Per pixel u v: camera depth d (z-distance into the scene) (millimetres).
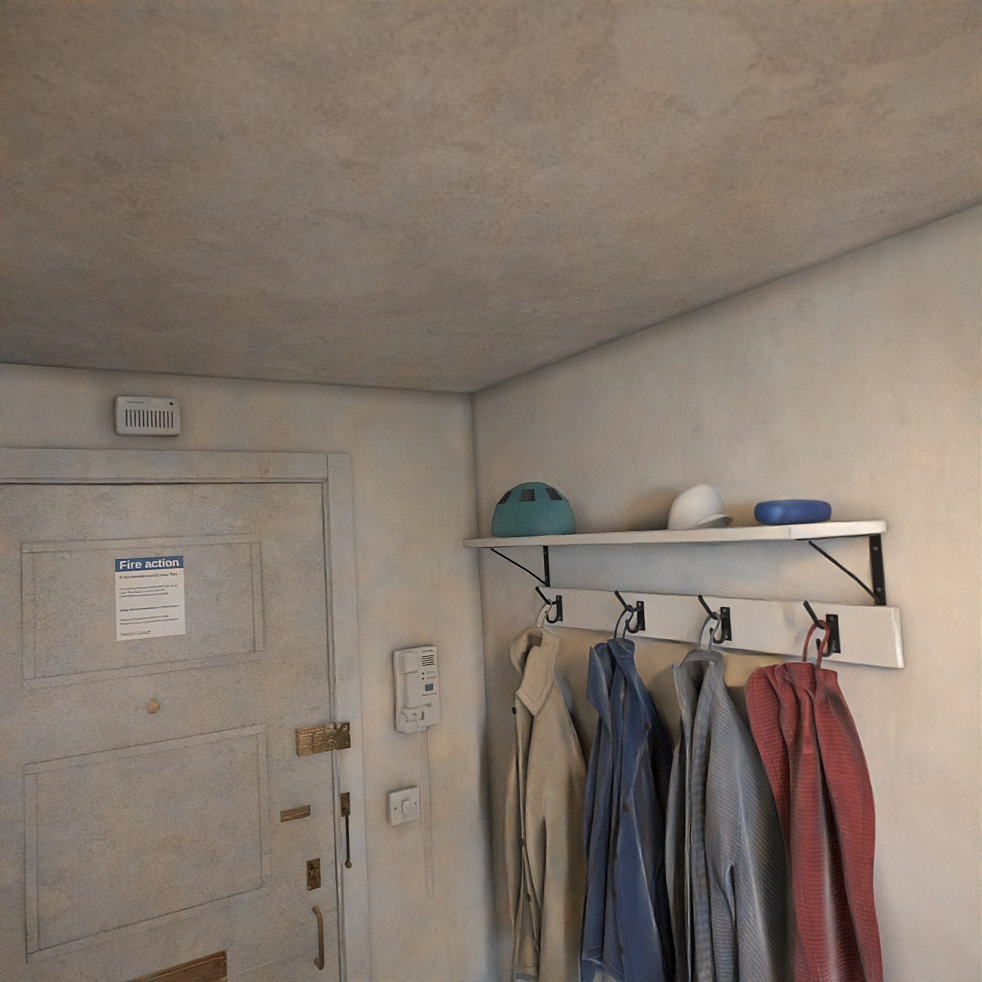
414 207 985
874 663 1188
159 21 617
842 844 1150
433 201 970
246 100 731
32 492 1681
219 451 1894
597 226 1076
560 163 887
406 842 2076
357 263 1173
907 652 1162
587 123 803
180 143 803
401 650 2091
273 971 1871
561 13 631
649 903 1497
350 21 628
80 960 1661
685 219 1067
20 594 1654
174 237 1042
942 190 1013
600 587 1783
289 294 1302
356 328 1529
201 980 1778
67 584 1702
